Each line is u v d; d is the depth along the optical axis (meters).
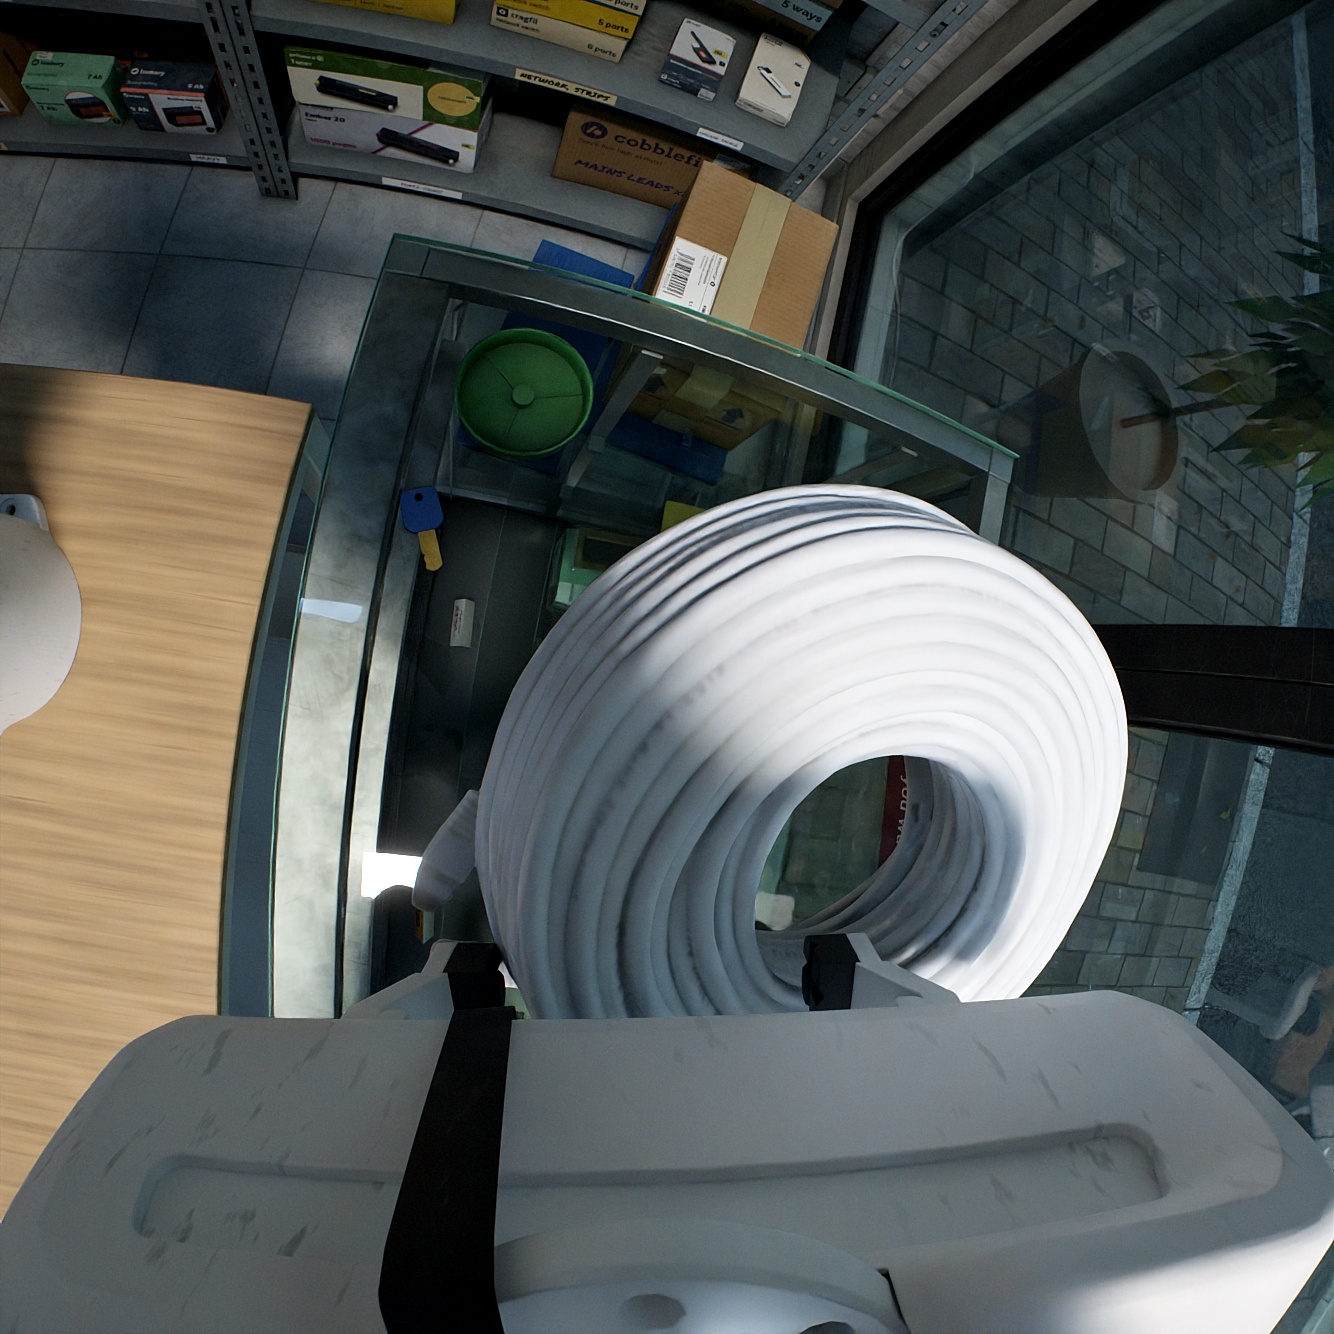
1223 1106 0.092
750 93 0.695
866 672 0.128
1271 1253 0.062
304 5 0.460
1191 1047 0.107
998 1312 0.060
